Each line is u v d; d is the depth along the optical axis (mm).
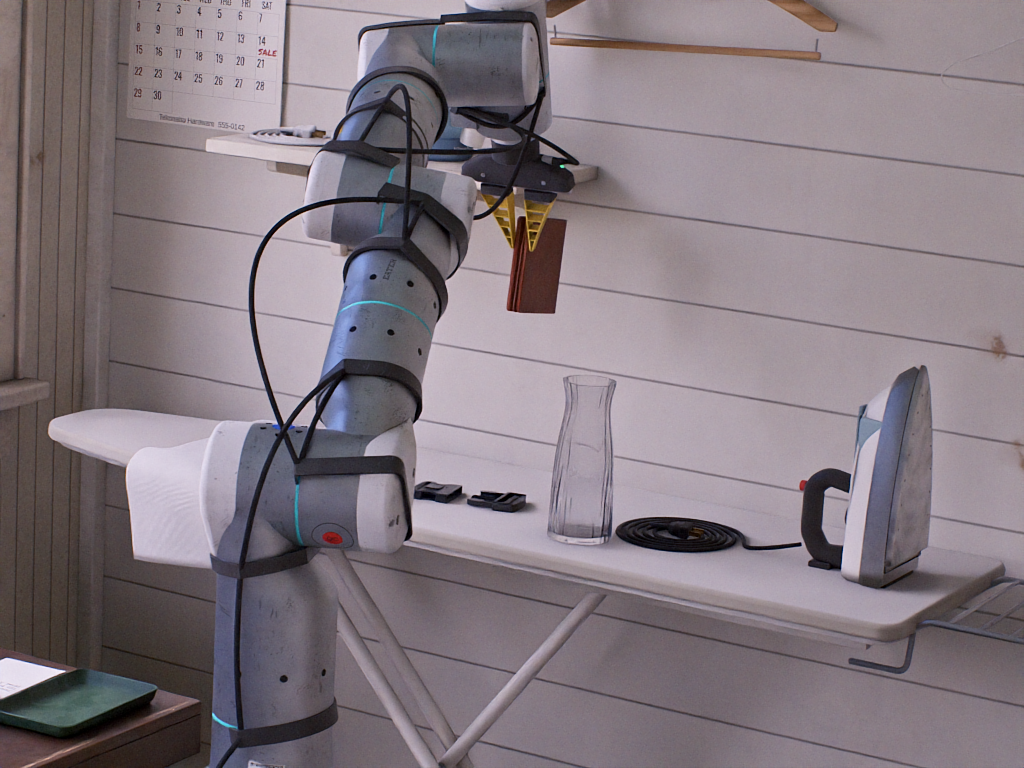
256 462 2820
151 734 3288
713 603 3386
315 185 3073
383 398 2878
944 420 3674
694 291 3832
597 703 4009
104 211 4295
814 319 3747
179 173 4242
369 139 3152
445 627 4122
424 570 4125
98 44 4246
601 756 4019
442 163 3812
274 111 4126
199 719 3368
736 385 3821
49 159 4210
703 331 3834
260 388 4226
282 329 4189
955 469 3677
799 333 3762
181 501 3770
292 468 2814
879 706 3784
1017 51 3547
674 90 3801
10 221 4126
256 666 2851
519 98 3416
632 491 3832
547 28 3885
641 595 3448
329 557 3928
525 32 3403
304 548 2857
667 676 3944
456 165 3800
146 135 4263
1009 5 3543
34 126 4168
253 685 2855
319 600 2857
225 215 4210
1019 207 3578
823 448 3769
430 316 2978
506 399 4010
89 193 4297
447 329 4042
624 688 3983
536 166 3588
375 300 2950
